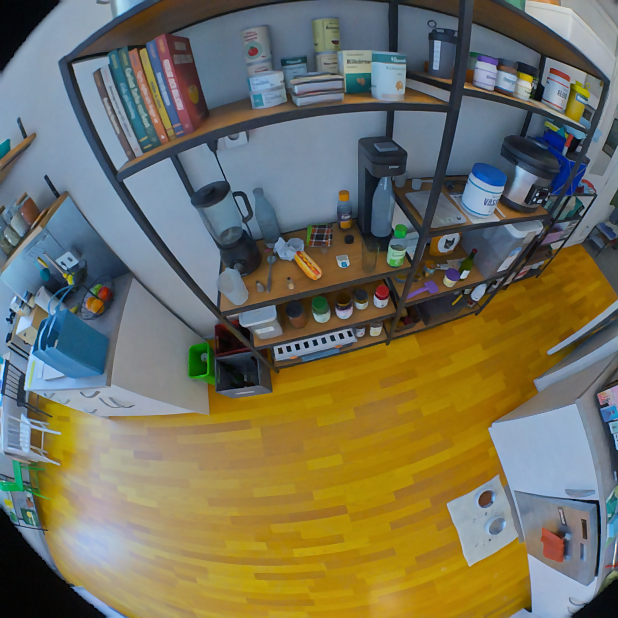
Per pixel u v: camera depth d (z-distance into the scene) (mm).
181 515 900
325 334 1190
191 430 1285
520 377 1373
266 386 1361
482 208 760
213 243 1008
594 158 983
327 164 854
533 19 163
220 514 955
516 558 562
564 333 1509
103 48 135
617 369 474
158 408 1037
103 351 669
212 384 1450
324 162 844
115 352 722
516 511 816
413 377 1472
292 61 433
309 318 1229
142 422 1275
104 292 788
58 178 425
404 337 1641
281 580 684
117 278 927
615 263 1926
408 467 1143
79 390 643
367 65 392
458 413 1302
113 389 689
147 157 335
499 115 750
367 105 381
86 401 789
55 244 601
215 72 460
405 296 1072
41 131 238
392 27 422
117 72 190
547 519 472
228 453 1213
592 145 859
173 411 1141
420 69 579
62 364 480
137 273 978
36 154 281
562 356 1399
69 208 539
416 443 1225
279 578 693
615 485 236
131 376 781
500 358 1479
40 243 538
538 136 847
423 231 740
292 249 946
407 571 706
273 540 878
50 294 702
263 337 1149
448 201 837
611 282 1755
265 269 938
